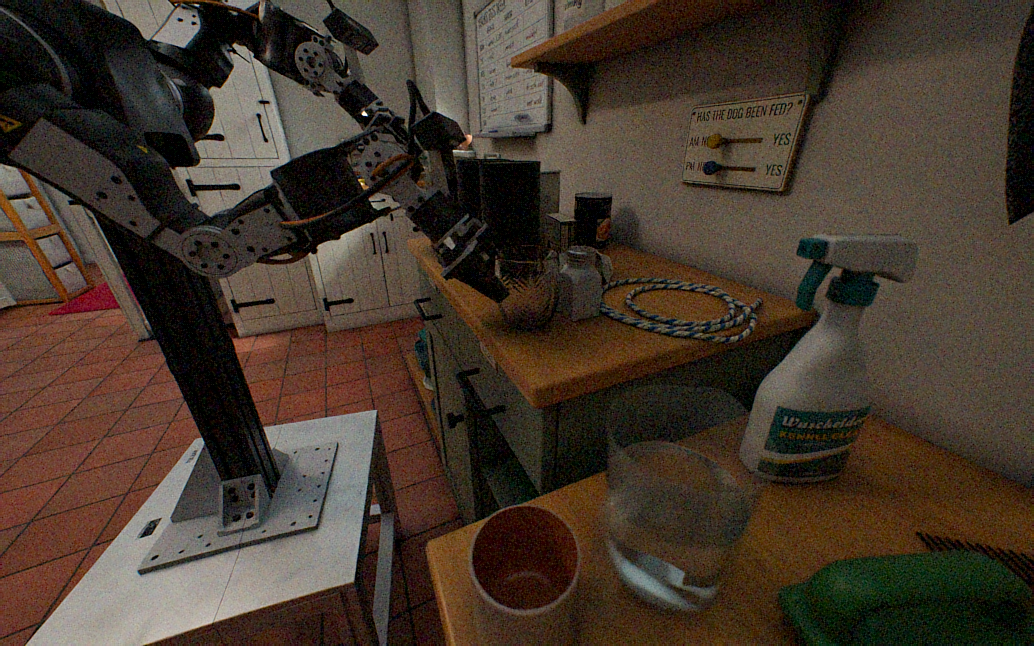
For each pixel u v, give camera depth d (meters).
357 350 2.255
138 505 1.311
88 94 0.430
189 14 0.639
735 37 0.611
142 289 0.549
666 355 0.456
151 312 0.562
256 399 1.828
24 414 1.775
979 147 0.415
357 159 2.569
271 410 1.750
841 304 0.356
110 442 1.589
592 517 0.386
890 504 0.401
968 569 0.262
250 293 2.358
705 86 0.669
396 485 1.355
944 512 0.395
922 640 0.267
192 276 0.576
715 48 0.642
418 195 0.428
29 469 1.481
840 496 0.408
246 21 0.644
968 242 0.431
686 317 0.539
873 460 0.453
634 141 0.845
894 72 0.460
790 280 0.596
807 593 0.273
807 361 0.375
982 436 0.450
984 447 0.451
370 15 2.330
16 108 0.348
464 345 0.701
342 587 0.606
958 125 0.425
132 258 0.539
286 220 0.435
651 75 0.771
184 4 0.647
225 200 2.146
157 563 0.639
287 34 0.634
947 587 0.253
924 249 0.460
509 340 0.483
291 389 1.900
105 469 1.461
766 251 0.622
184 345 0.590
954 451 0.472
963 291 0.440
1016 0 0.388
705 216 0.714
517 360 0.439
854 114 0.495
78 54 0.428
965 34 0.414
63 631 0.575
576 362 0.433
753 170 0.604
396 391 1.876
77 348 2.322
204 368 0.609
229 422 0.663
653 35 0.683
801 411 0.381
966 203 0.427
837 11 0.477
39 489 1.396
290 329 2.523
